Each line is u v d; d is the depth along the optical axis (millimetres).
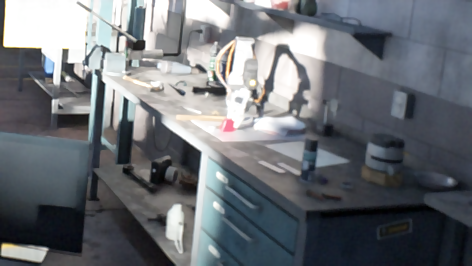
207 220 3085
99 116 4567
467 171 2640
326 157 2951
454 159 2699
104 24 5534
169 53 4962
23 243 3793
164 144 5270
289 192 2513
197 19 4802
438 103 2779
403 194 2573
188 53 4915
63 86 6957
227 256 2912
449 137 2724
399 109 2915
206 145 3041
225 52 4415
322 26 3174
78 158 3671
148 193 4239
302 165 2631
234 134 3199
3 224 3804
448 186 2592
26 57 9449
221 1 4074
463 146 2660
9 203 3780
